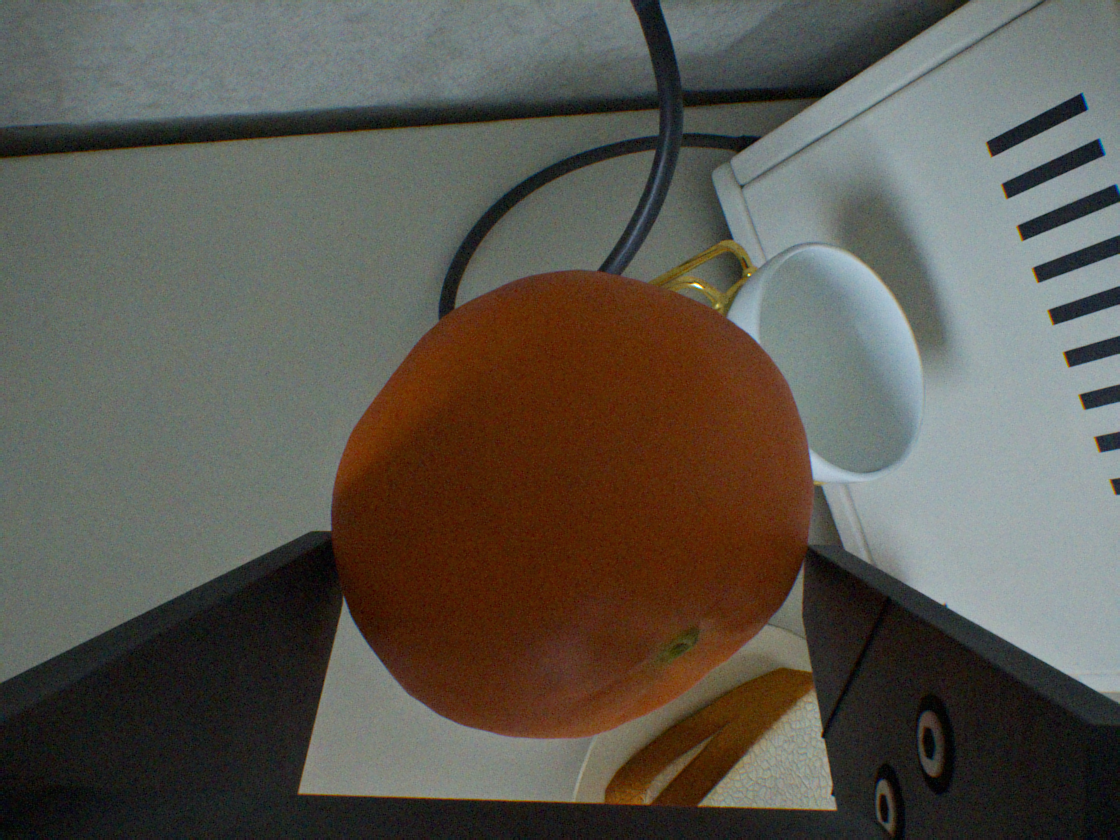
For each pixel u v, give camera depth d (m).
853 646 0.106
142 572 0.284
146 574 0.284
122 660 0.067
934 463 0.386
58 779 0.059
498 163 0.391
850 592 0.108
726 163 0.433
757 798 0.330
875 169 0.373
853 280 0.342
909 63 0.351
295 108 0.346
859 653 0.104
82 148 0.320
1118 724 0.058
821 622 0.120
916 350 0.340
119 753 0.067
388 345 0.345
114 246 0.300
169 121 0.323
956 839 0.076
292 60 0.311
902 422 0.338
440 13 0.314
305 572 0.112
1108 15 0.297
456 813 0.055
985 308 0.353
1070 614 0.357
